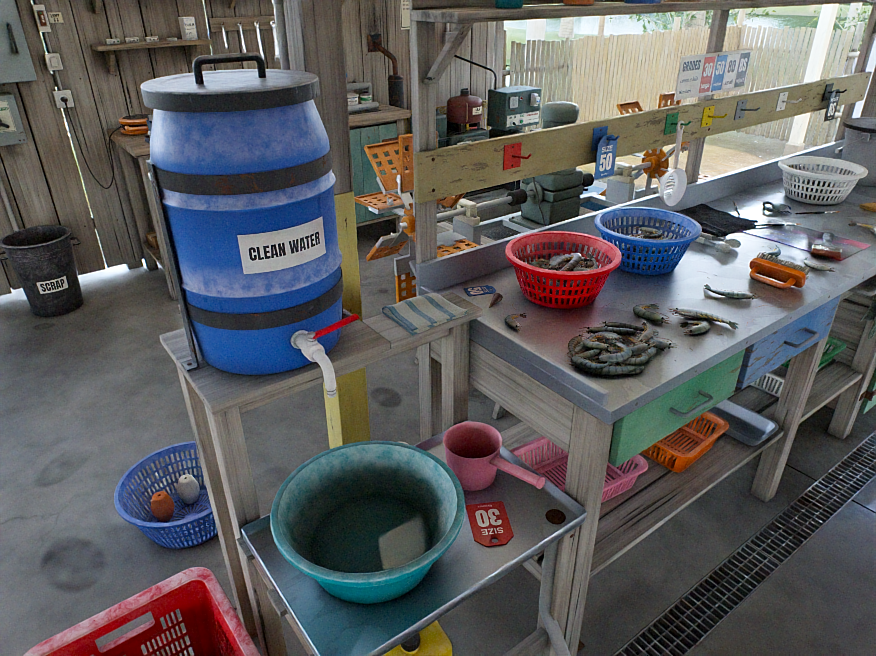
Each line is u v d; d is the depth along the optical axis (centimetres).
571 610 152.5
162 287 373.0
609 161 183.6
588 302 158.0
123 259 389.8
